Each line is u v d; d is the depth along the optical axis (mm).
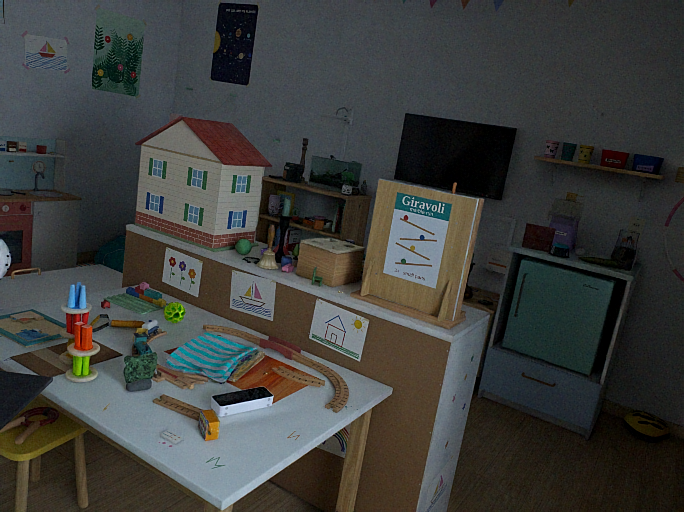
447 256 1726
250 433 1378
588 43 3098
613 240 3128
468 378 1909
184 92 4764
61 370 1528
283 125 4250
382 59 3764
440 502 1999
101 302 2022
